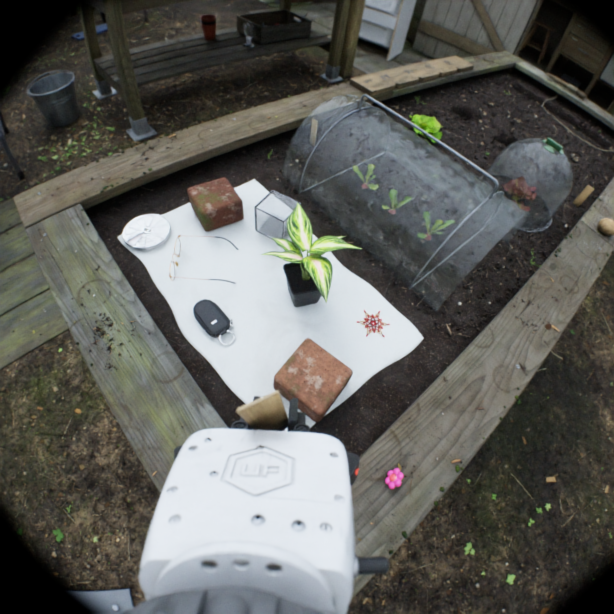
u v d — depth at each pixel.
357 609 0.862
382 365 0.676
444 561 0.955
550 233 0.991
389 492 0.491
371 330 0.716
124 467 0.974
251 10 3.287
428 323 0.750
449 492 1.069
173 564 0.115
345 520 0.150
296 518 0.145
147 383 0.526
